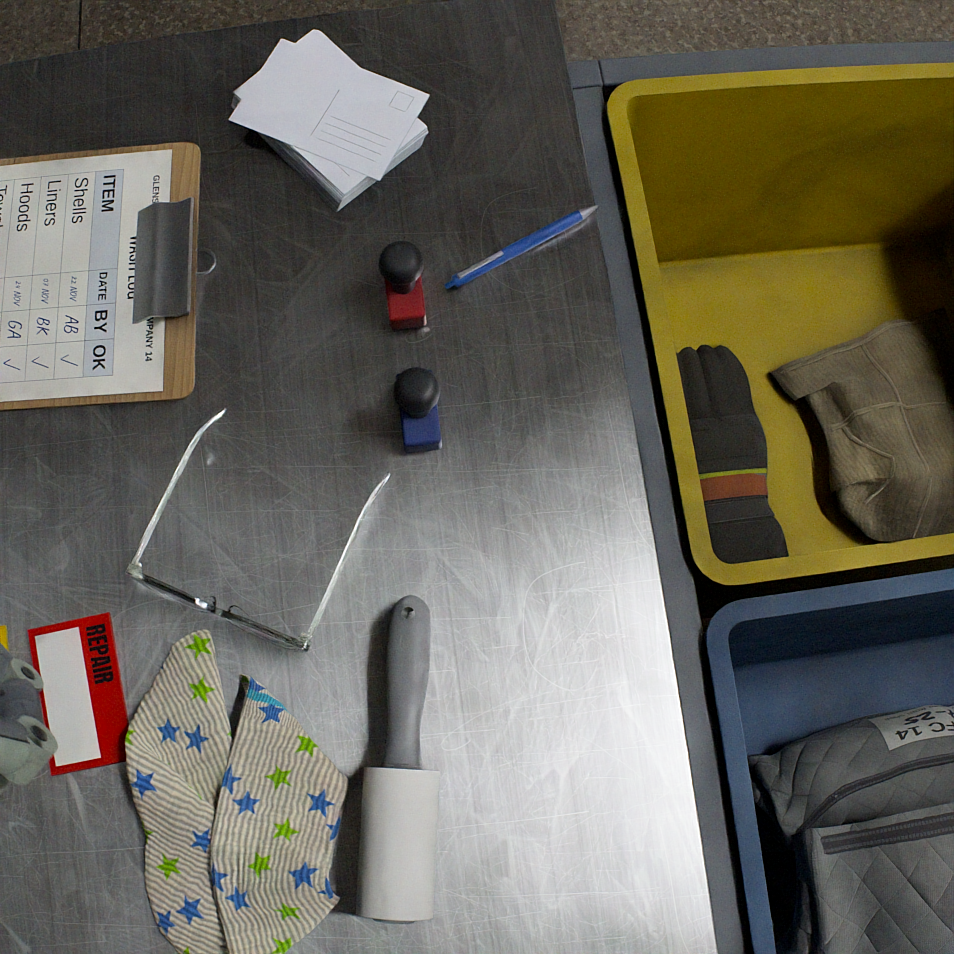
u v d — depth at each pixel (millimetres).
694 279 1417
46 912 777
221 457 867
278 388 882
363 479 863
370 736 814
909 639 1294
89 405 877
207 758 799
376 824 752
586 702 821
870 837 1006
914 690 1284
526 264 910
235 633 832
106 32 2017
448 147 938
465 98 951
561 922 780
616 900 784
